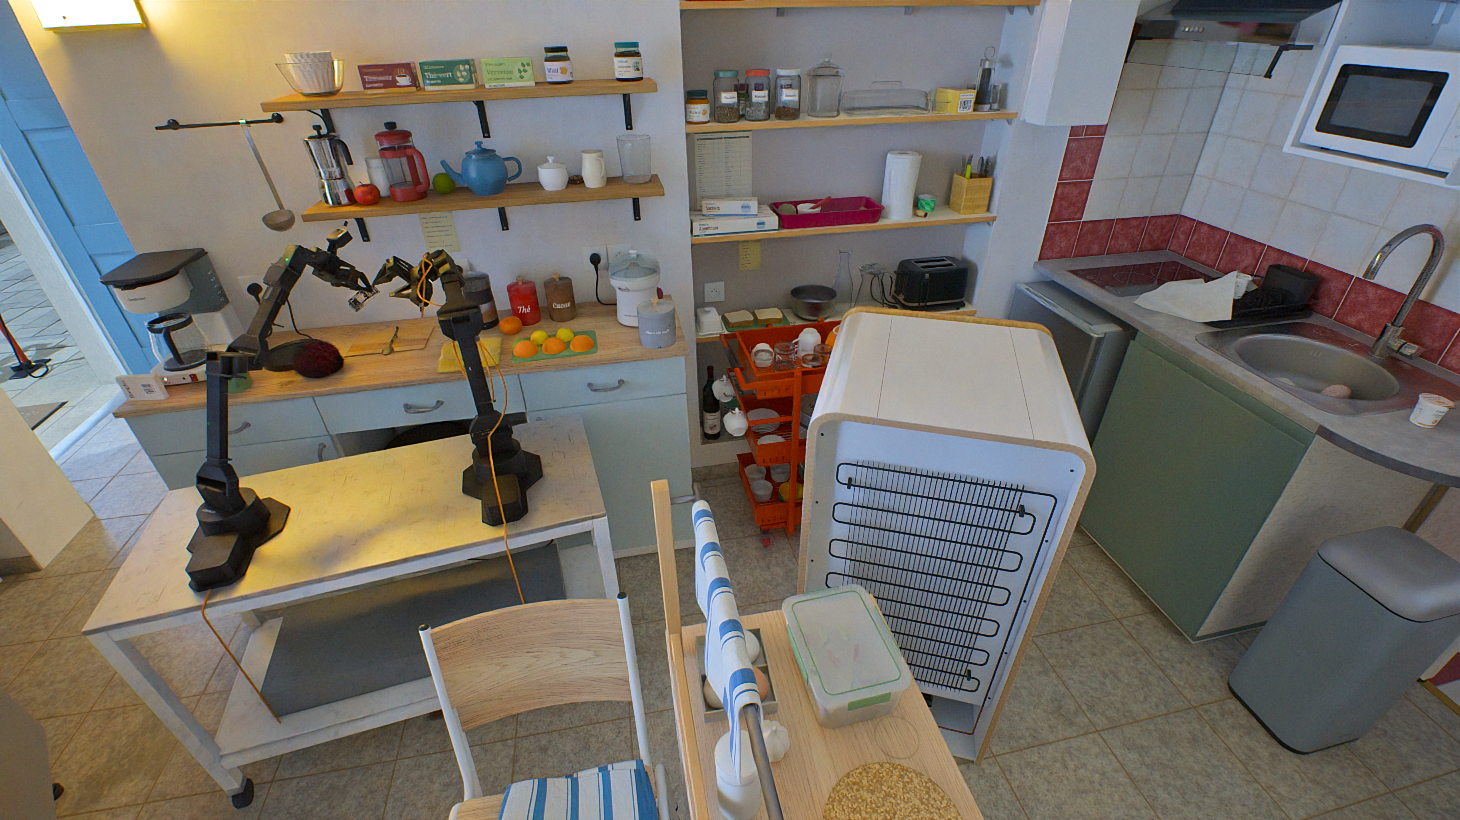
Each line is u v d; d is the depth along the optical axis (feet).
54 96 9.294
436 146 6.237
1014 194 7.760
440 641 3.574
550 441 5.878
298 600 7.263
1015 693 6.237
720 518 8.491
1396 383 5.552
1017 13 6.969
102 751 5.823
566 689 4.005
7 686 6.406
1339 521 5.854
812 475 4.401
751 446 7.551
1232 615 6.390
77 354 13.081
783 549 7.984
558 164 6.174
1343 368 6.116
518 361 6.124
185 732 4.792
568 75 5.774
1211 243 7.957
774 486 8.464
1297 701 5.483
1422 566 4.807
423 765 5.723
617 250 7.124
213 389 4.560
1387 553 4.939
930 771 2.722
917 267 8.220
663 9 6.000
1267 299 6.981
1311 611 5.285
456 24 5.737
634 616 7.134
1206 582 6.192
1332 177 6.480
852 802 2.591
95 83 5.410
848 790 2.632
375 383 5.848
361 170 6.214
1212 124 7.730
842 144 7.606
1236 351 6.096
